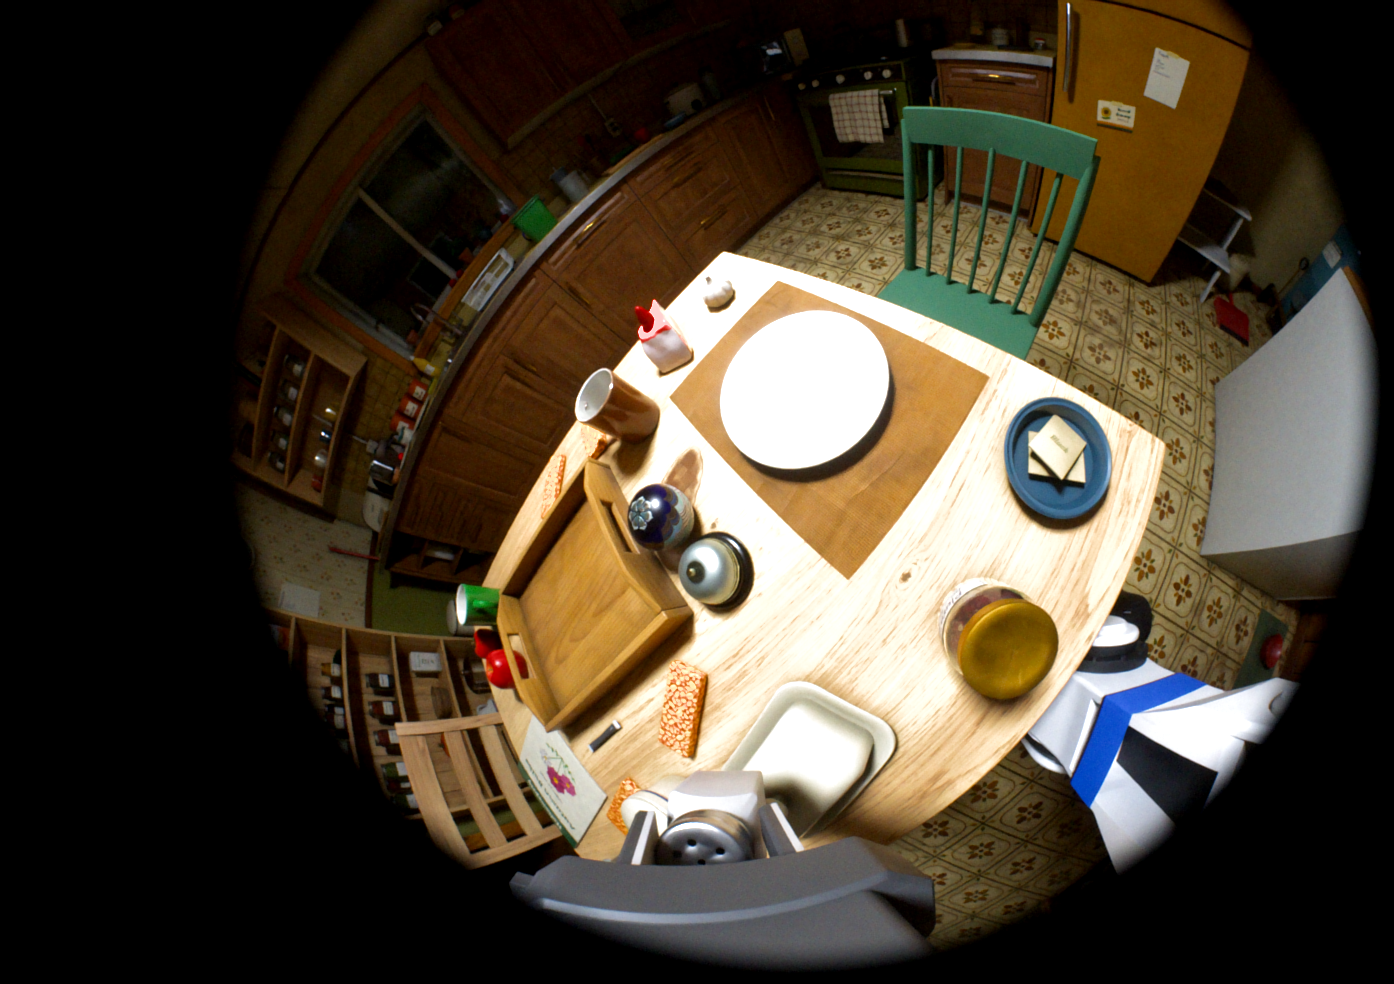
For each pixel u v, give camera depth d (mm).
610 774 161
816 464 278
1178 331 720
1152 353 755
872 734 155
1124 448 193
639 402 370
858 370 323
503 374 1088
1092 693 115
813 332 366
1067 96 553
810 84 1228
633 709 213
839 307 389
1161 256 694
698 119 1167
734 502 310
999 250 1248
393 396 847
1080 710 116
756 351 377
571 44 643
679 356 425
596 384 365
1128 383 766
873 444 289
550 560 342
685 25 919
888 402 305
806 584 248
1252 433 311
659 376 447
